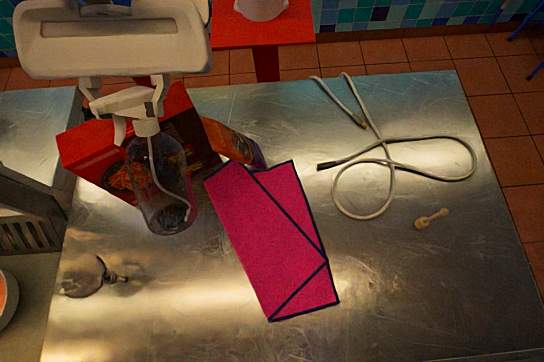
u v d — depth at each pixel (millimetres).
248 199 618
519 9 1839
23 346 546
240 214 606
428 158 656
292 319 534
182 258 578
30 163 611
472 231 592
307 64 1910
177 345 520
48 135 637
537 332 521
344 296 549
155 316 538
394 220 603
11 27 1656
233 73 1887
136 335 526
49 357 513
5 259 608
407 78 742
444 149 664
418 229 595
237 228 592
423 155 659
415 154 660
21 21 285
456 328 526
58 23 295
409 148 666
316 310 537
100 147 435
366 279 560
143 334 527
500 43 1969
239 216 604
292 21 948
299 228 593
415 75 746
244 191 625
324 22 1823
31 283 590
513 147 1665
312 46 1969
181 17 297
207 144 569
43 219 579
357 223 601
